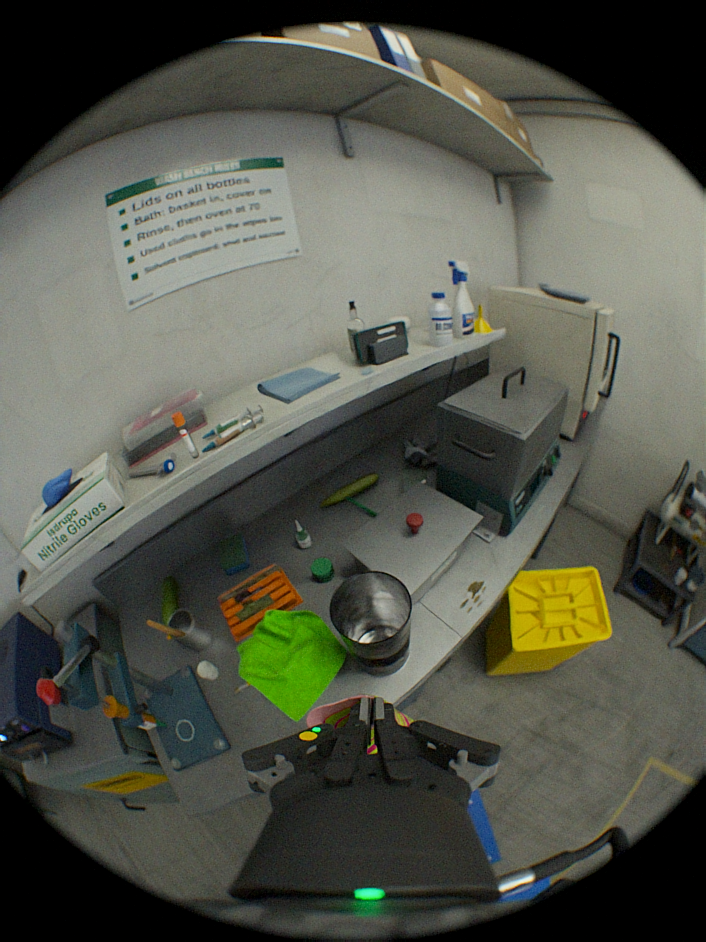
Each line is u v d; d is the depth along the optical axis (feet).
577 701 2.492
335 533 2.288
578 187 1.707
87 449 1.436
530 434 1.509
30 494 1.156
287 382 1.881
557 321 2.074
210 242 1.351
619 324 2.801
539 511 2.076
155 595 1.985
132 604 1.913
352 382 1.750
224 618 1.802
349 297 2.274
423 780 0.238
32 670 0.770
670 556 2.711
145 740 1.086
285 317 2.027
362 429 2.947
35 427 1.068
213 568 2.165
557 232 2.667
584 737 1.982
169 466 1.285
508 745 2.393
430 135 1.409
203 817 1.699
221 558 2.100
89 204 0.586
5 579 1.016
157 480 1.279
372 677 1.404
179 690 1.321
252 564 2.157
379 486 2.626
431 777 0.242
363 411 3.003
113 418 1.506
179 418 1.200
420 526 1.692
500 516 1.895
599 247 2.250
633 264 1.930
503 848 0.996
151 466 1.308
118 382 1.433
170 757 0.929
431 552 1.636
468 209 2.469
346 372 1.916
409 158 1.673
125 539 1.880
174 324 1.524
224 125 0.727
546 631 2.407
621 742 1.551
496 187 2.454
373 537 1.793
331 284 2.108
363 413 3.016
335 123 1.106
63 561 0.881
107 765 0.696
